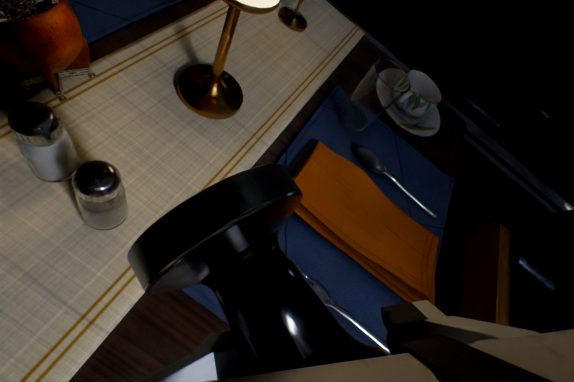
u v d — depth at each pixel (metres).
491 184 2.068
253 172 0.081
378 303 0.397
